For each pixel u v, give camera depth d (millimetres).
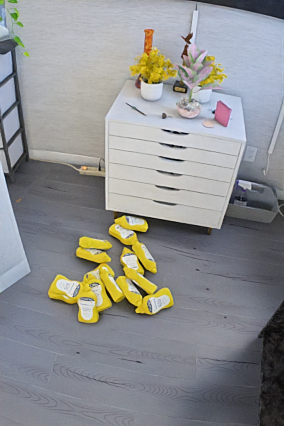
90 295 1577
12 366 1428
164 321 1666
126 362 1502
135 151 1708
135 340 1585
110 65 1913
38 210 2138
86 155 2418
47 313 1648
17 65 1987
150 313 1659
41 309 1661
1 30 1689
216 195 1811
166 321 1667
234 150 1597
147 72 1646
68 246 1957
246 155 2173
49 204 2181
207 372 1482
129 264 1833
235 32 1638
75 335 1579
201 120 1642
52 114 2220
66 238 1997
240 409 1349
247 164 2226
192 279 1853
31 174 2379
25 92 2125
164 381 1445
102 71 1949
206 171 1714
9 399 1311
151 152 1696
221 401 1379
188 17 1631
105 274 1700
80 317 1602
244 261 1957
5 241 1548
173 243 2023
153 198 1904
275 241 2078
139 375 1460
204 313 1708
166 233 2073
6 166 2203
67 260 1888
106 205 2005
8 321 1592
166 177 1787
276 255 1999
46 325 1601
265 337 1537
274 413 1263
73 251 1934
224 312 1716
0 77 1843
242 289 1820
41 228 2036
